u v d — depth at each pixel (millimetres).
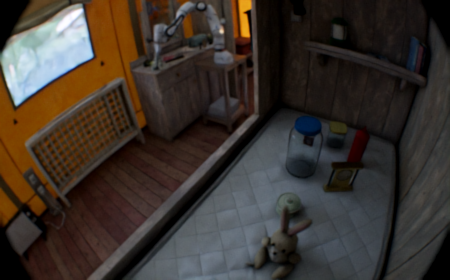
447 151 419
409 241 498
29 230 1272
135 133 2361
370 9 811
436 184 449
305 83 1352
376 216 765
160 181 2050
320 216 825
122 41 2042
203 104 2525
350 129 1256
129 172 2167
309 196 913
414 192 635
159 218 810
